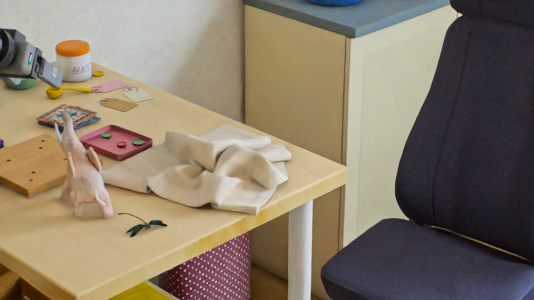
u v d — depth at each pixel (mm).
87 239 2031
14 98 2640
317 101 3180
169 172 2219
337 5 3155
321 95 3161
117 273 1924
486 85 2724
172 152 2340
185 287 3144
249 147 2302
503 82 2689
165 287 3172
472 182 2815
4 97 2645
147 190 2196
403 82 3254
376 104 3191
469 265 2673
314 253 3389
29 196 2174
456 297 2573
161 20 3095
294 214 2348
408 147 2827
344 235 3275
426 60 3306
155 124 2503
